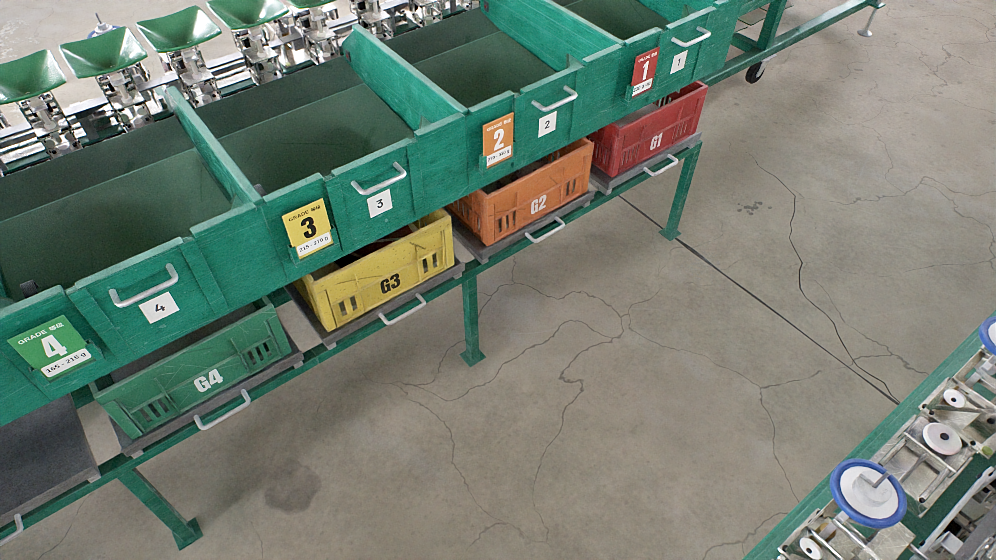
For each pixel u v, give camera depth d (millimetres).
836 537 949
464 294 1698
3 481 1207
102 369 1105
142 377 1170
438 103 1340
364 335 1508
